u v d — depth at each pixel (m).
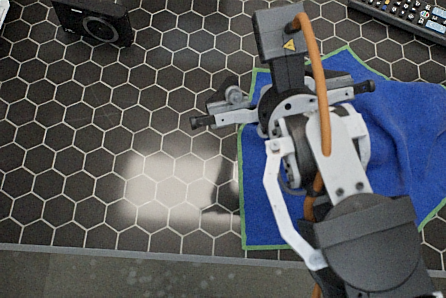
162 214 0.578
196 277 1.356
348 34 0.689
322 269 0.365
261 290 1.343
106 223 0.573
